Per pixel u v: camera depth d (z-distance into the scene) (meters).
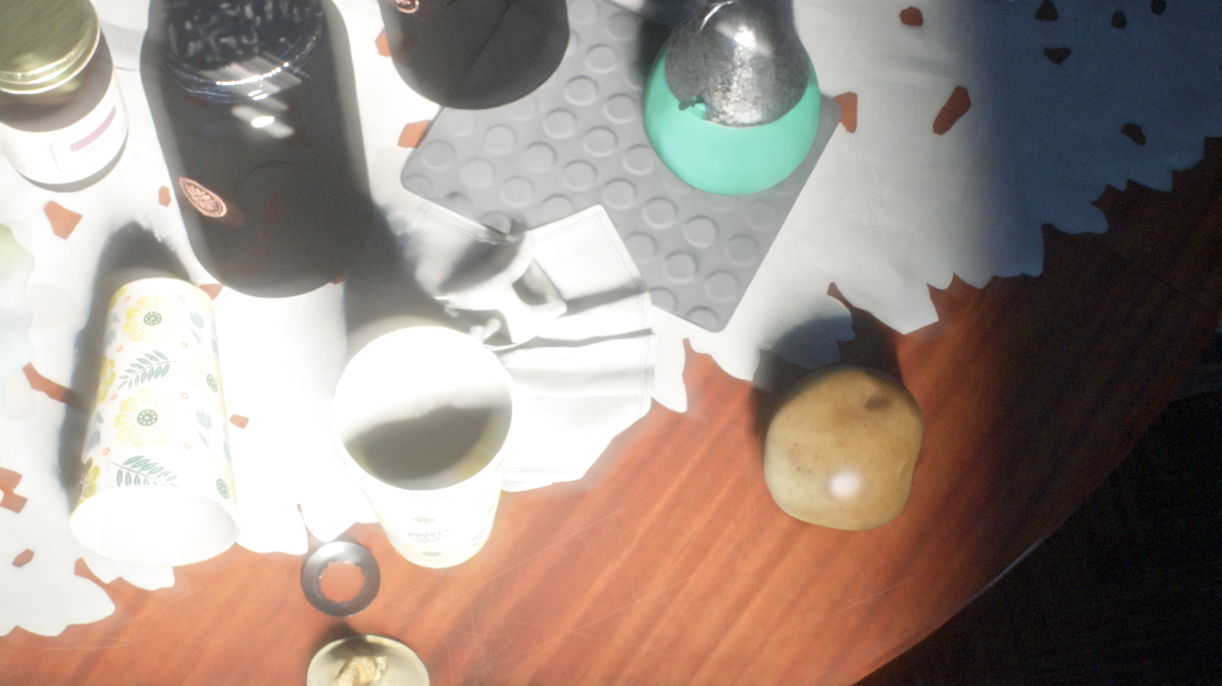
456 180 1.228
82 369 1.173
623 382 1.169
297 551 1.129
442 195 1.223
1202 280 1.218
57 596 1.113
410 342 1.044
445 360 1.058
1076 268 1.219
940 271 1.214
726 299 1.198
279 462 1.151
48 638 1.104
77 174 1.193
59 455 1.150
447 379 1.073
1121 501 2.001
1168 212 1.237
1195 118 1.267
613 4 1.286
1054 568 1.970
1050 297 1.210
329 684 1.078
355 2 1.287
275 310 1.192
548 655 1.108
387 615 1.115
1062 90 1.272
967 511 1.150
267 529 1.134
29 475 1.144
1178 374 1.195
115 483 1.050
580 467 1.147
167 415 1.077
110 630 1.107
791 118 1.159
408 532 1.066
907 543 1.141
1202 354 1.570
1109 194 1.242
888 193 1.236
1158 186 1.244
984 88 1.271
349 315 1.192
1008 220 1.231
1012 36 1.289
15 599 1.112
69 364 1.174
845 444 1.088
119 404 1.082
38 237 1.210
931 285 1.211
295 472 1.149
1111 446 1.170
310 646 1.107
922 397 1.180
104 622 1.109
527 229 1.215
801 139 1.177
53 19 1.116
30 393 1.166
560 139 1.242
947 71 1.276
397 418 1.096
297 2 1.036
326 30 1.045
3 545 1.125
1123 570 1.970
